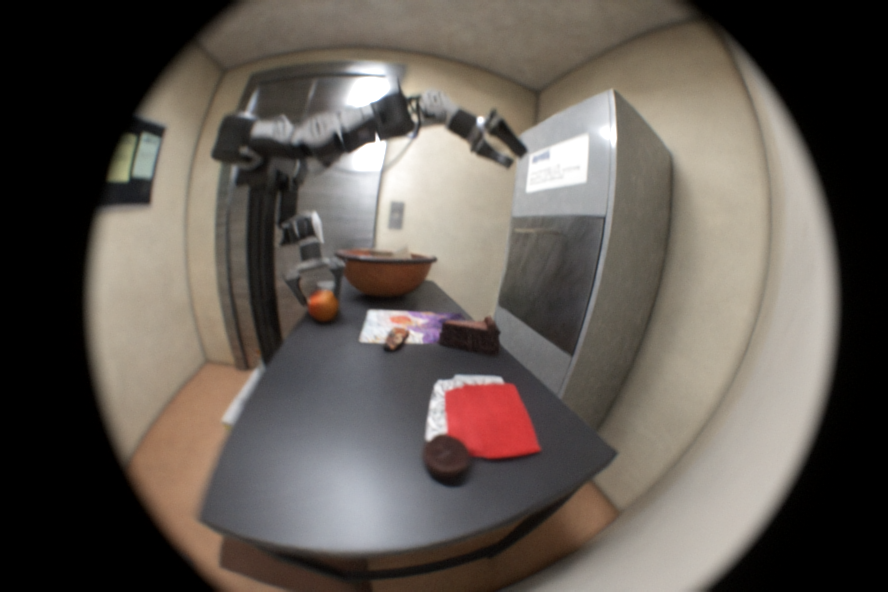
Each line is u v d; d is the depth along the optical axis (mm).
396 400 301
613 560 99
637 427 607
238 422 161
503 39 636
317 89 703
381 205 1121
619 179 394
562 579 140
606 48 463
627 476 570
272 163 305
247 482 101
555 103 991
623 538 162
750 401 90
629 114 345
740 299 295
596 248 467
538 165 664
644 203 449
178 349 604
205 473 299
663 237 530
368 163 976
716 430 185
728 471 52
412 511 144
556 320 604
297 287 449
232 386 854
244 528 55
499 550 351
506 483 187
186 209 583
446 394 313
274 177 359
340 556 86
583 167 478
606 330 532
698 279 445
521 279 782
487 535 516
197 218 658
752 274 249
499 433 242
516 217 819
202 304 825
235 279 893
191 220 635
